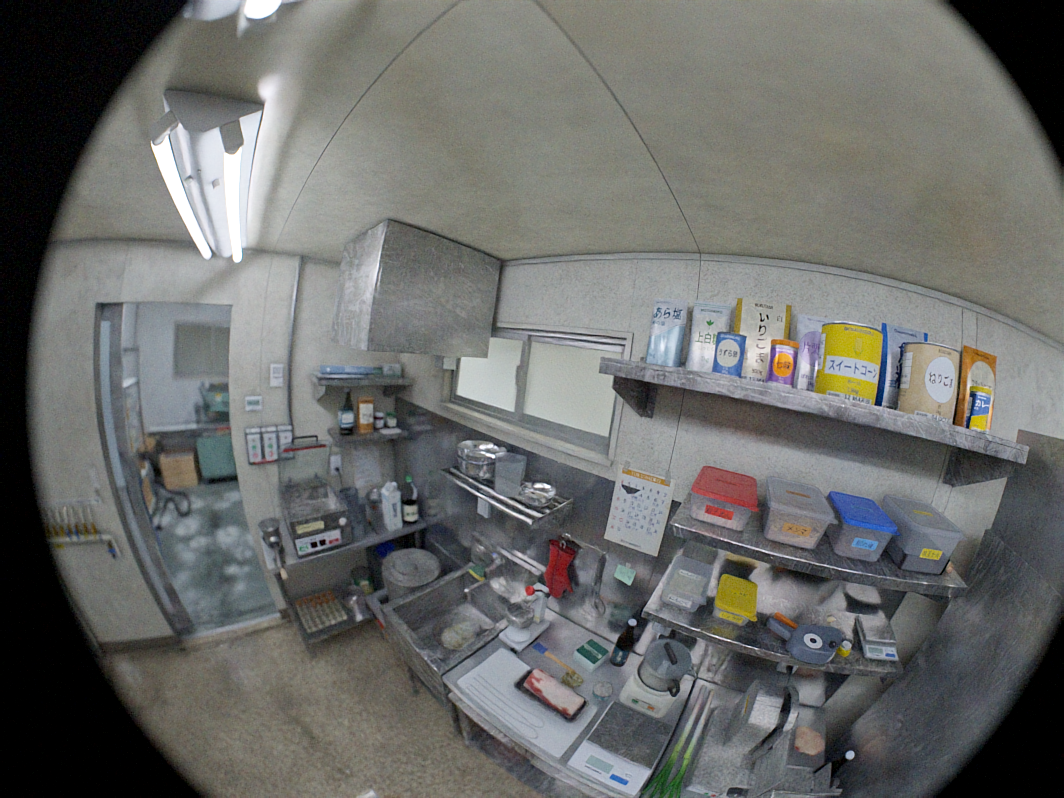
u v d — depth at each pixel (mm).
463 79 288
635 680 772
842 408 462
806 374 659
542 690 738
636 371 705
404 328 983
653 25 179
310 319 1354
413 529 1708
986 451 243
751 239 680
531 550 1299
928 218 263
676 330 859
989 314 328
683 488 938
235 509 1957
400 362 1881
